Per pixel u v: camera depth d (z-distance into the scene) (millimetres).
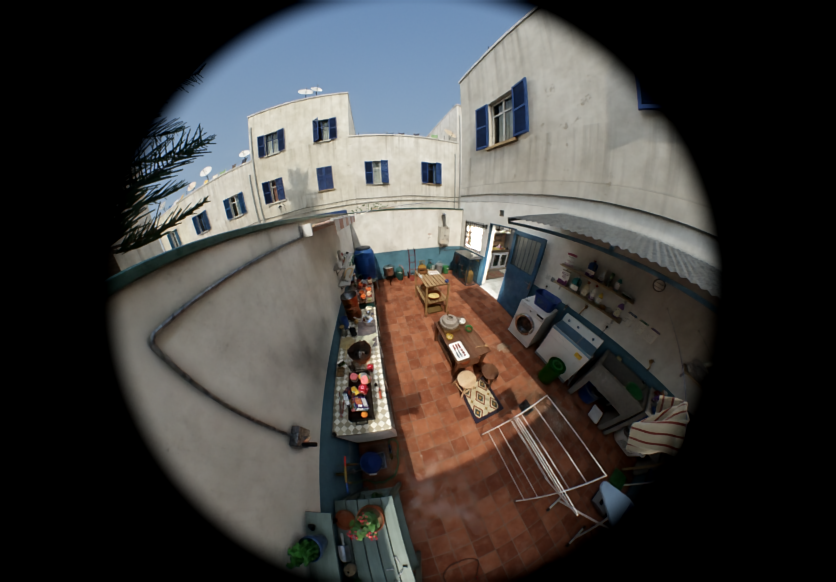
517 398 1613
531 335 2234
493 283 4723
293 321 885
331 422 940
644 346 607
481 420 1454
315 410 804
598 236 697
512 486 671
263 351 531
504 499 573
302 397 725
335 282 2109
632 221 676
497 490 681
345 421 982
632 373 686
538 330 2099
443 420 1527
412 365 2320
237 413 253
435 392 1891
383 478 916
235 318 399
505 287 3409
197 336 206
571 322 1742
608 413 787
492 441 1192
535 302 2249
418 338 2844
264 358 524
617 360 951
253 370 428
